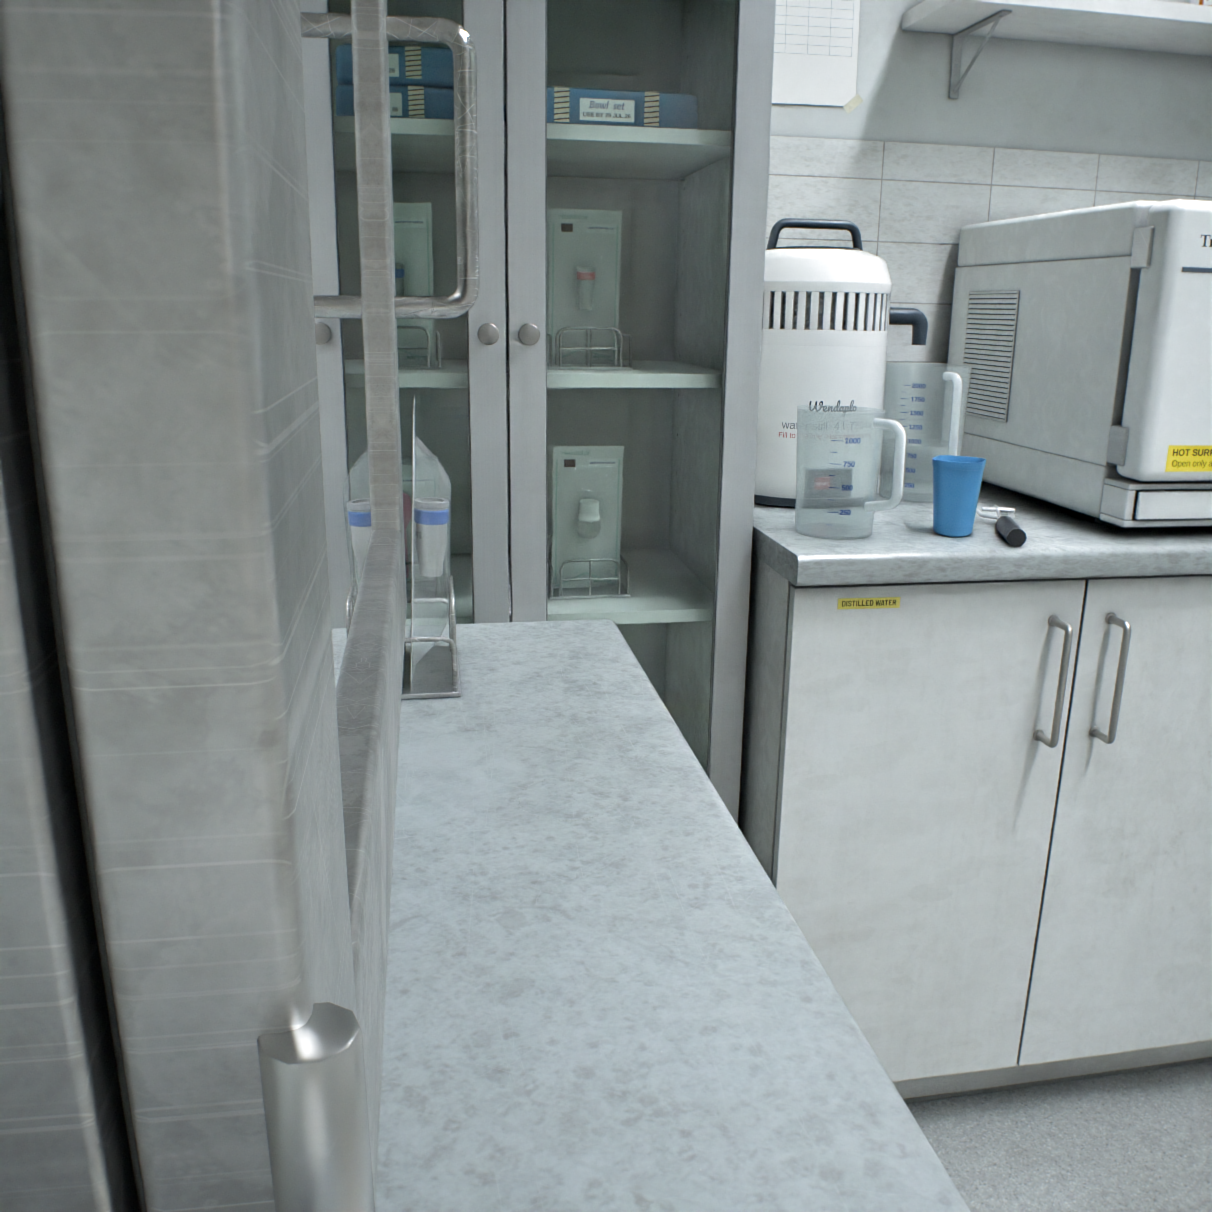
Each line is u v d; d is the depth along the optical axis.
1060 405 1.521
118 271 0.098
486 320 1.296
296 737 0.122
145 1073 0.121
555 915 0.511
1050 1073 1.680
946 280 1.838
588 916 0.511
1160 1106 1.632
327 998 0.143
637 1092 0.394
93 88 0.094
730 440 1.387
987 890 1.477
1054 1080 1.683
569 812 0.617
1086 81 1.792
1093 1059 1.688
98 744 0.110
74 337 0.099
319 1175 0.122
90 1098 0.121
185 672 0.109
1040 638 1.384
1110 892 1.515
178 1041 0.120
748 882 0.543
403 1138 0.370
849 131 1.751
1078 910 1.514
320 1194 0.122
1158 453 1.348
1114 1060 1.697
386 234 0.540
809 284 1.486
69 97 0.094
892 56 1.730
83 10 0.092
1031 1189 1.474
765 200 1.313
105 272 0.098
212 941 0.118
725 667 1.471
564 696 0.801
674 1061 0.411
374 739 0.298
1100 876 1.504
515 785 0.651
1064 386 1.509
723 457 1.392
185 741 0.111
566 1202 0.344
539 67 1.230
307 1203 0.122
